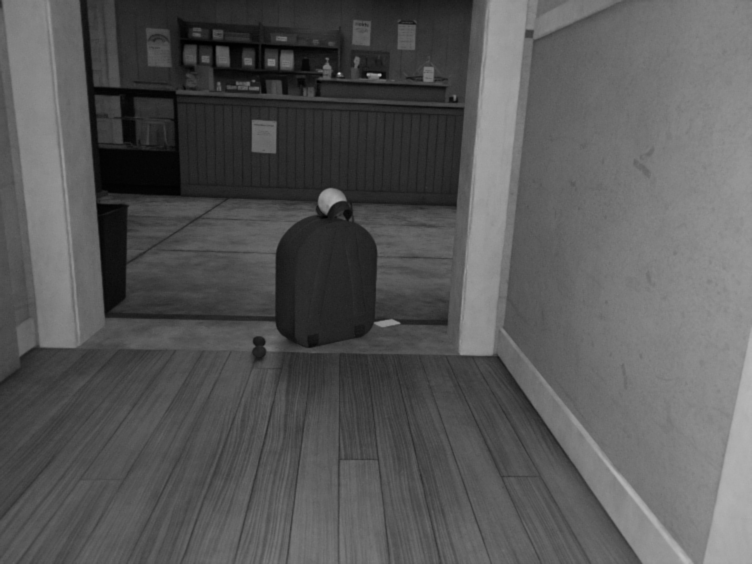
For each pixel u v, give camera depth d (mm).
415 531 1047
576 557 1002
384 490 1160
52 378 1592
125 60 7330
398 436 1365
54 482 1146
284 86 5323
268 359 1777
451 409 1508
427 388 1624
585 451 1219
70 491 1121
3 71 1620
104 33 7338
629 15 1116
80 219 1797
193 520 1052
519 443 1358
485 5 1651
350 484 1175
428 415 1471
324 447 1305
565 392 1366
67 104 1697
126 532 1016
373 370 1729
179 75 7403
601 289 1195
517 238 1759
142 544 989
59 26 1641
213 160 5370
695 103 901
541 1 1611
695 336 883
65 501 1092
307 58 7422
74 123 1743
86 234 1842
